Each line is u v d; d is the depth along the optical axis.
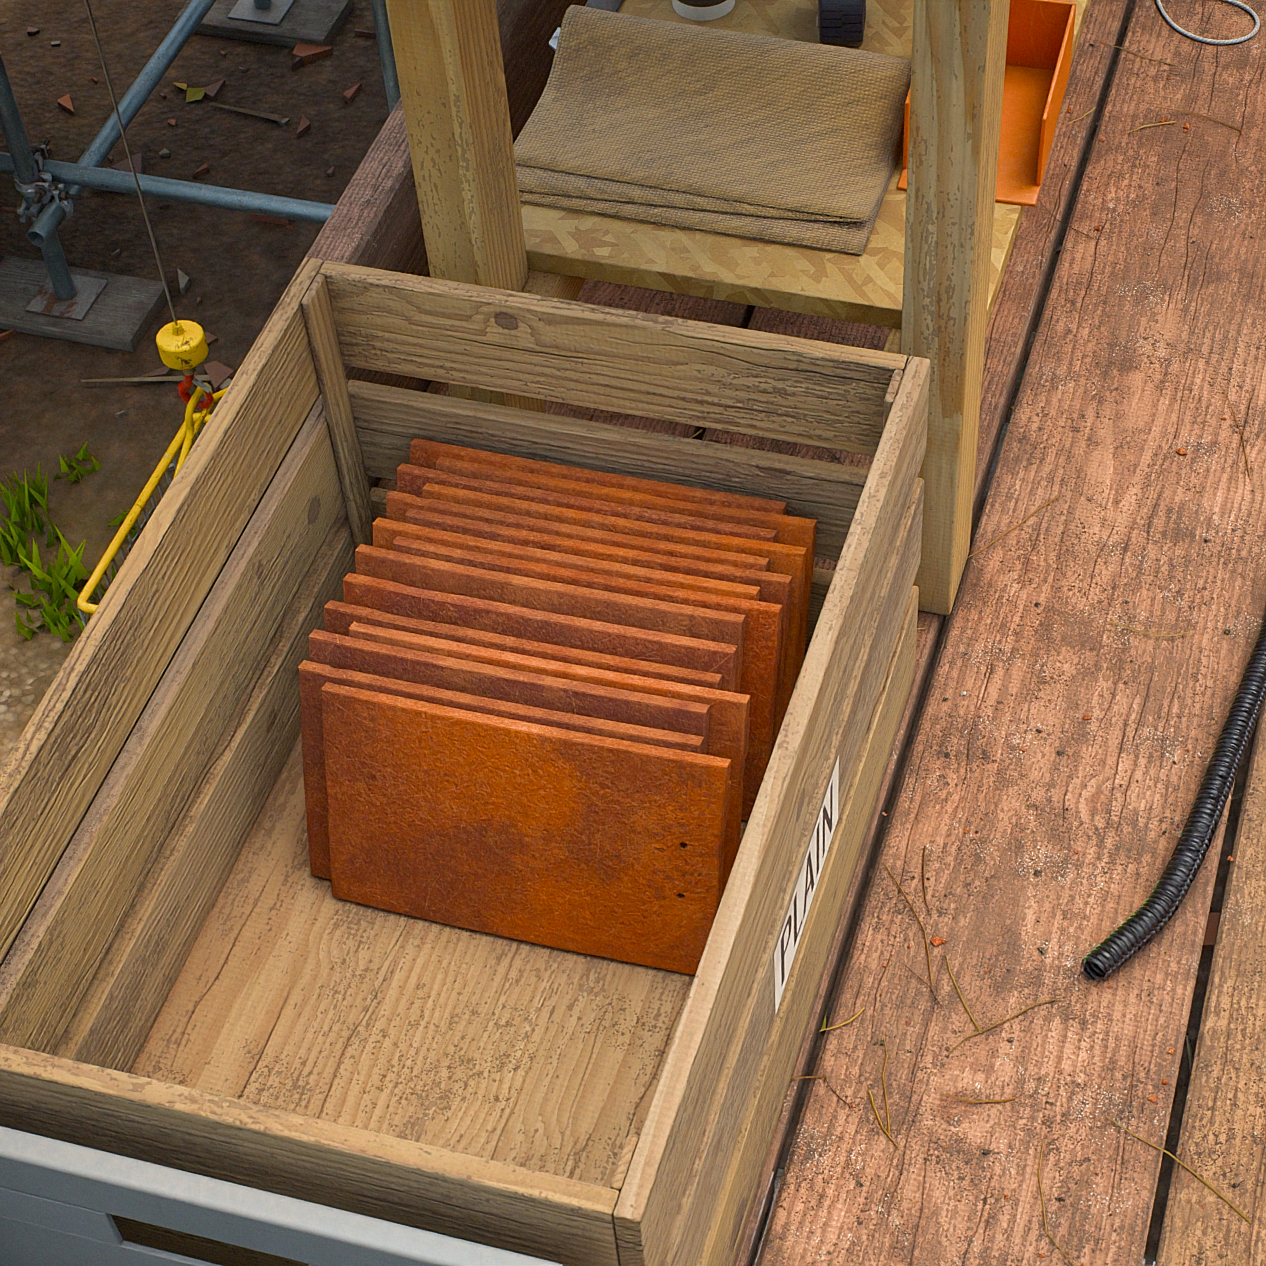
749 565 1.540
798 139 1.722
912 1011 1.529
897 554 1.508
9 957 1.339
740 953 1.228
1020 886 1.587
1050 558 1.771
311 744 1.526
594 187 1.701
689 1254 1.261
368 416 1.631
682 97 1.751
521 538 1.561
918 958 1.555
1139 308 1.939
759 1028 1.338
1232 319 1.927
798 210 1.674
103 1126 1.193
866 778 1.565
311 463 1.592
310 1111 1.482
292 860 1.603
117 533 4.918
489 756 1.474
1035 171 1.699
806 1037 1.521
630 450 1.586
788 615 1.560
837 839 1.500
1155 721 1.671
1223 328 1.921
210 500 1.450
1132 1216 1.434
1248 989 1.531
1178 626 1.725
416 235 1.833
